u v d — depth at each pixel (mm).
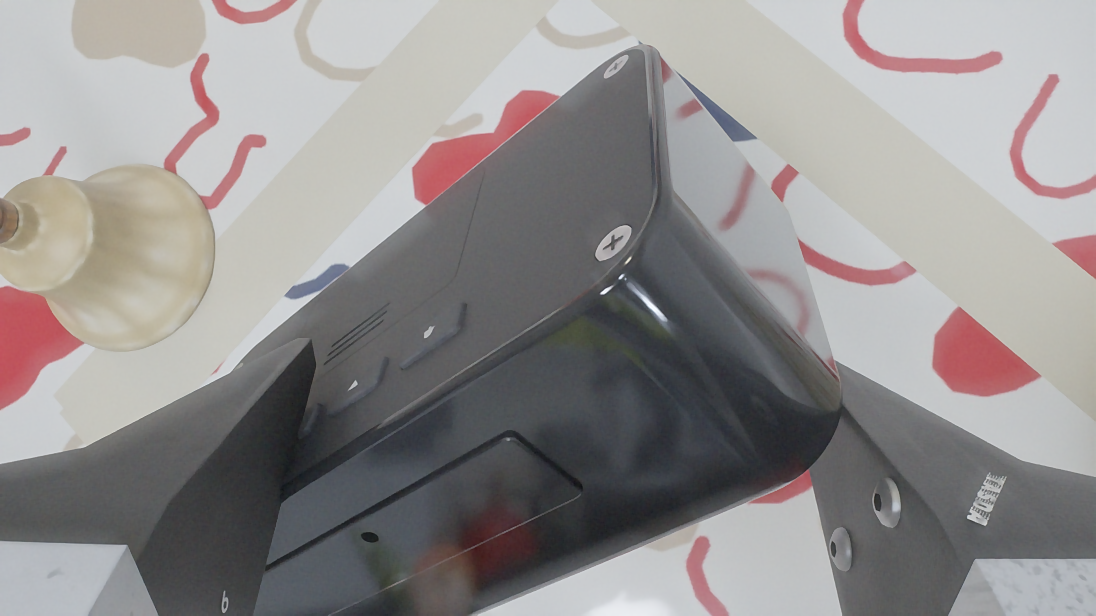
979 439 101
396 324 133
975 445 99
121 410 328
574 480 112
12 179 350
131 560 78
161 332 325
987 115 292
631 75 129
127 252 300
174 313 323
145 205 314
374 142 326
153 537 82
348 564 130
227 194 334
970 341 284
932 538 84
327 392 136
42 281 281
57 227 278
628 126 116
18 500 86
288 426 125
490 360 99
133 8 352
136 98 346
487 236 129
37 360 337
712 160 121
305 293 323
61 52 355
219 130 338
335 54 334
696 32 312
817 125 301
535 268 107
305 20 338
